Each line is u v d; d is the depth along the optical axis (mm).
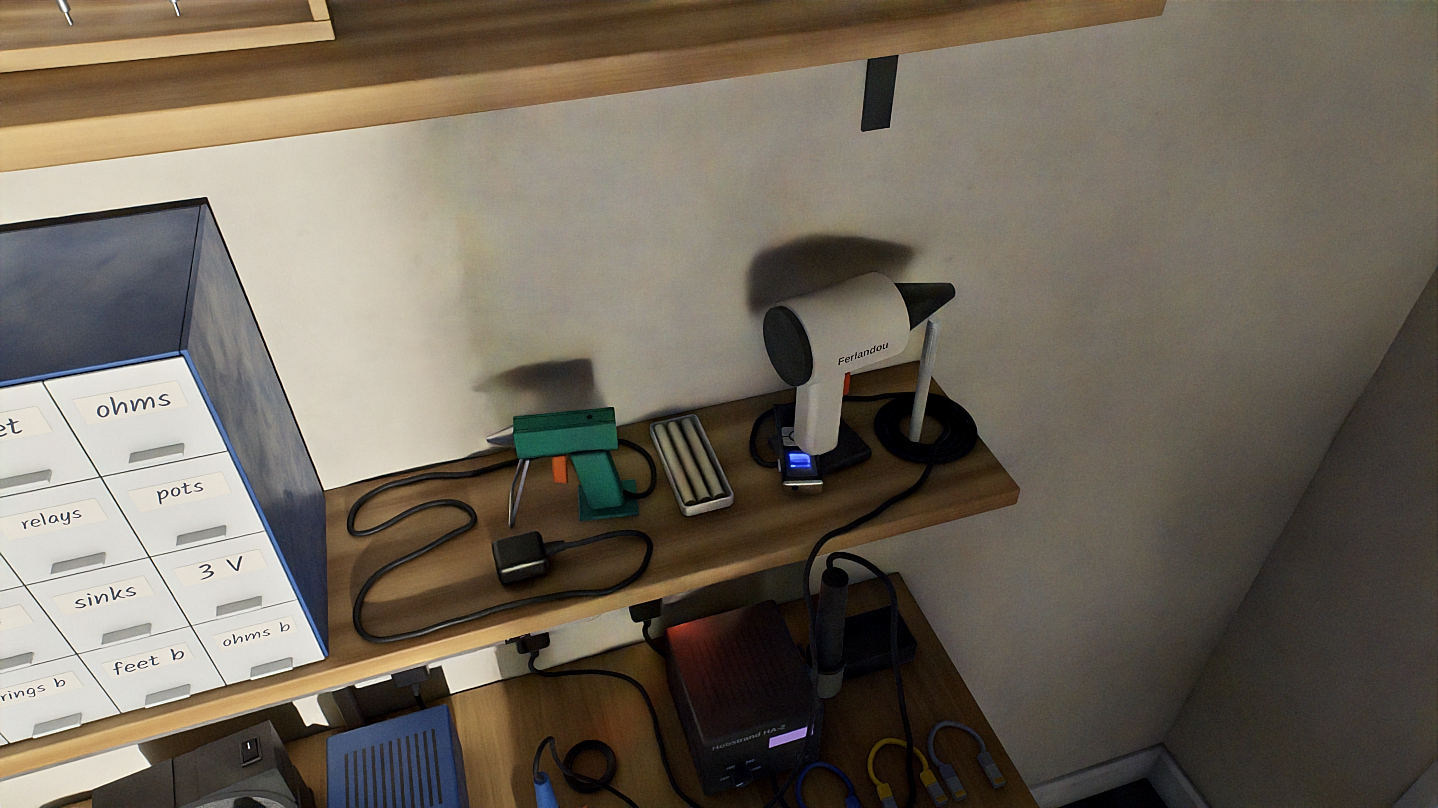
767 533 795
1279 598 1485
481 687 1074
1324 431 1305
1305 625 1448
